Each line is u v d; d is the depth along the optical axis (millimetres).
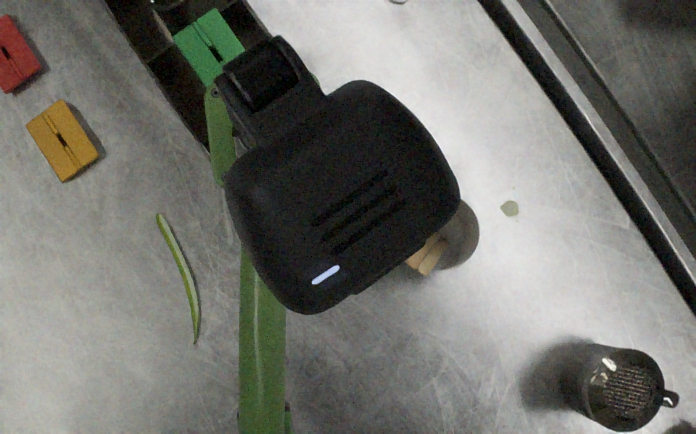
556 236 832
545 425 820
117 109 819
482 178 832
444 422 816
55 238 809
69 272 808
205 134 818
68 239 810
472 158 832
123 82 821
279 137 358
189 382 807
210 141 495
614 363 734
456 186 380
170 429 804
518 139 836
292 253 355
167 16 753
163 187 817
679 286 903
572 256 831
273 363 492
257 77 355
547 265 830
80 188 813
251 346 490
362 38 834
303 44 831
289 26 832
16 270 806
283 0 833
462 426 817
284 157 345
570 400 799
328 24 834
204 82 712
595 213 835
